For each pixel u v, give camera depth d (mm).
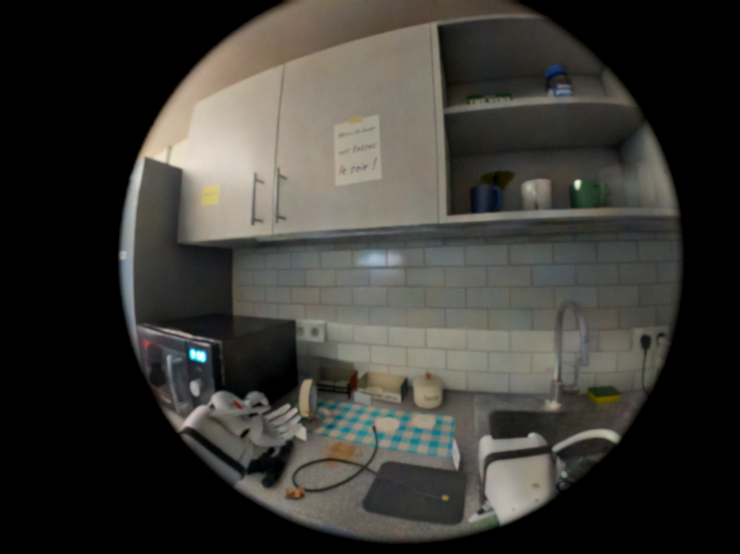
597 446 641
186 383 598
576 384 721
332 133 708
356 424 685
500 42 688
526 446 323
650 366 711
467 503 403
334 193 698
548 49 687
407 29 662
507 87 850
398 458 545
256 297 1133
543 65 767
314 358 1042
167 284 863
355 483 464
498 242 870
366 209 671
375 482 467
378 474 483
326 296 1036
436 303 918
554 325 812
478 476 471
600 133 683
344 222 687
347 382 926
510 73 826
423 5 670
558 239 819
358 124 687
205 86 933
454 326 898
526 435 708
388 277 969
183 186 883
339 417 719
